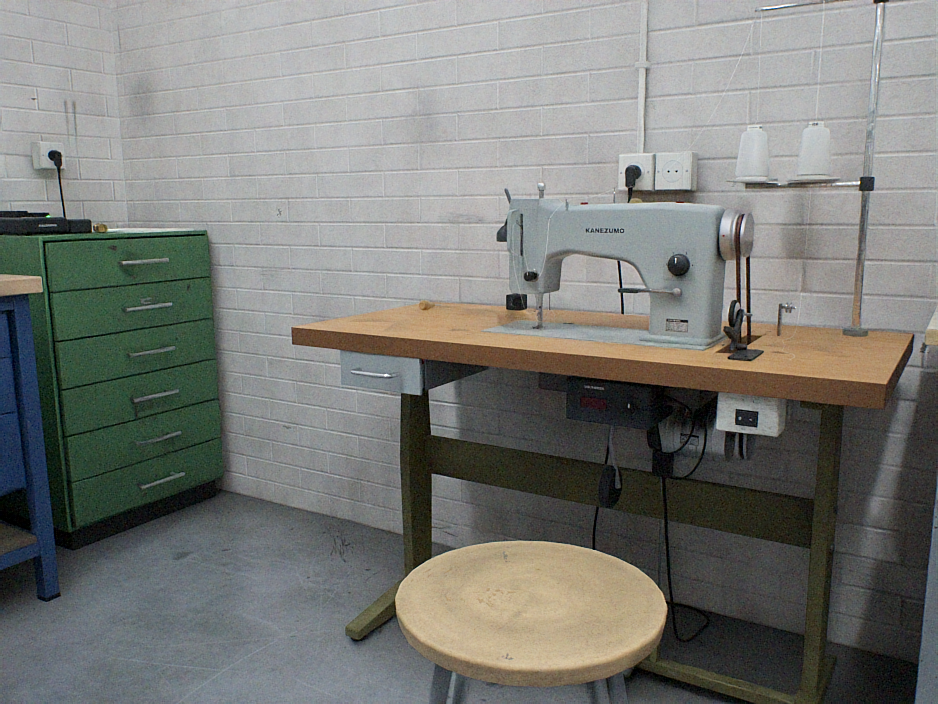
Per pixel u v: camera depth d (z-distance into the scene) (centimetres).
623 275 207.9
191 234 283.2
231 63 267.6
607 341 161.0
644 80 195.8
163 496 274.9
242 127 269.5
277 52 256.5
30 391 209.2
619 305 209.8
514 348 155.4
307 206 260.1
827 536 156.3
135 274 255.7
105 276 247.0
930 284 172.3
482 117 222.0
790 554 196.8
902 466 180.7
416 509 212.6
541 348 155.1
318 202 257.4
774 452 194.9
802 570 195.9
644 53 194.5
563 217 166.4
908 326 175.7
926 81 166.9
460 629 94.8
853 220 178.1
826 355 145.5
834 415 153.6
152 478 267.9
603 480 164.9
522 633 93.7
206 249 278.2
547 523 231.6
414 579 107.7
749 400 134.9
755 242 189.6
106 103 296.6
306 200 259.9
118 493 257.6
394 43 233.1
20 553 211.1
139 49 289.8
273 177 265.8
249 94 265.6
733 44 185.3
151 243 259.6
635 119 199.9
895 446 180.8
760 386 132.2
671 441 172.9
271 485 289.5
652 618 97.0
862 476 185.4
